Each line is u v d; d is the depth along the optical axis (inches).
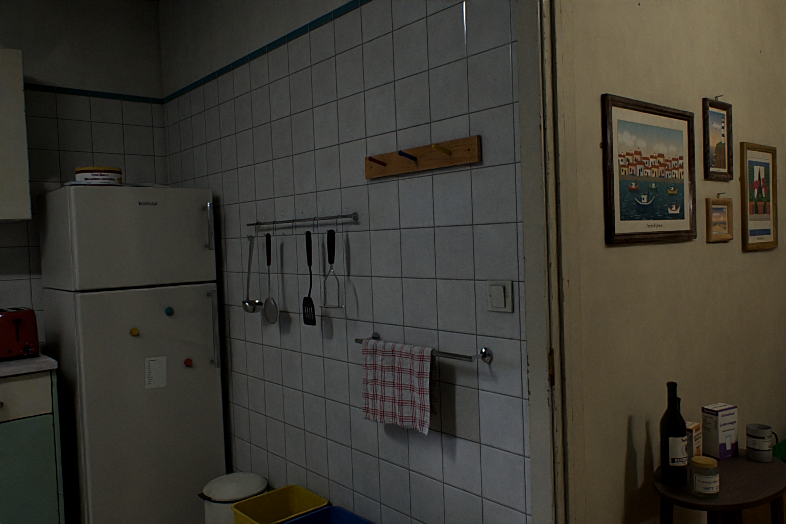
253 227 104.31
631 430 77.61
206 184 117.07
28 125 114.94
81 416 99.49
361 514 85.60
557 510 61.15
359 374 84.29
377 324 80.83
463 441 70.31
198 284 109.44
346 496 88.07
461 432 70.47
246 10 102.29
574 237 62.74
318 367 91.73
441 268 71.51
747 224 98.70
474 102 66.50
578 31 70.02
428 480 75.03
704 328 90.77
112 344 100.08
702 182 90.25
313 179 90.17
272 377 102.12
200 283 110.14
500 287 64.16
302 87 91.08
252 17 100.94
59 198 101.94
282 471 101.25
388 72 76.65
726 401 95.74
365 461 84.29
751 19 101.70
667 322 83.55
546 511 61.61
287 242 96.43
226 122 109.68
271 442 103.49
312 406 93.50
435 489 74.19
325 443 91.38
